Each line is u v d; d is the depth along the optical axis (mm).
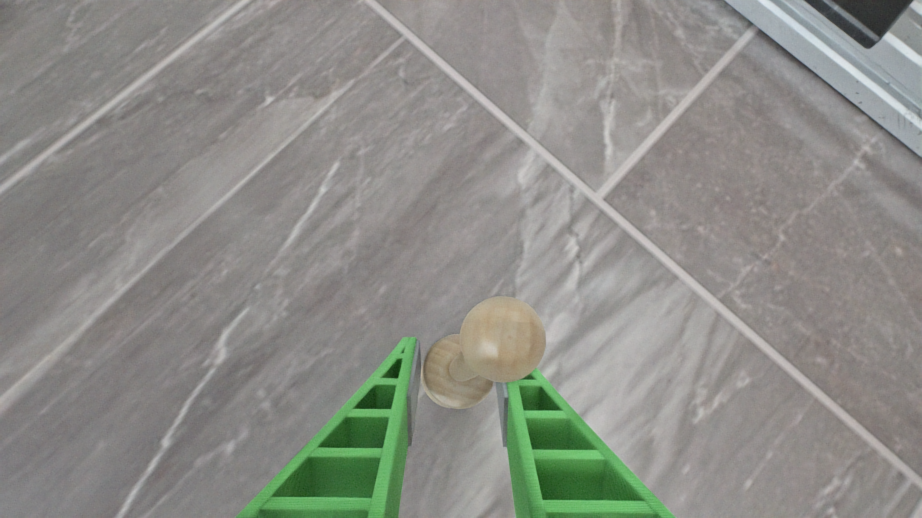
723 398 188
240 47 207
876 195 211
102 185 190
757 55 223
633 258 198
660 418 185
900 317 200
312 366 181
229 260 187
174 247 187
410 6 216
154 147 195
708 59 220
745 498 181
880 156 216
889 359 196
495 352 76
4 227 184
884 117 214
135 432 172
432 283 190
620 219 201
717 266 200
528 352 77
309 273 188
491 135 206
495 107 208
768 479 183
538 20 219
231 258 187
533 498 98
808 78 222
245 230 190
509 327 77
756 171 210
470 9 218
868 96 212
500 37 216
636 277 196
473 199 199
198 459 172
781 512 181
